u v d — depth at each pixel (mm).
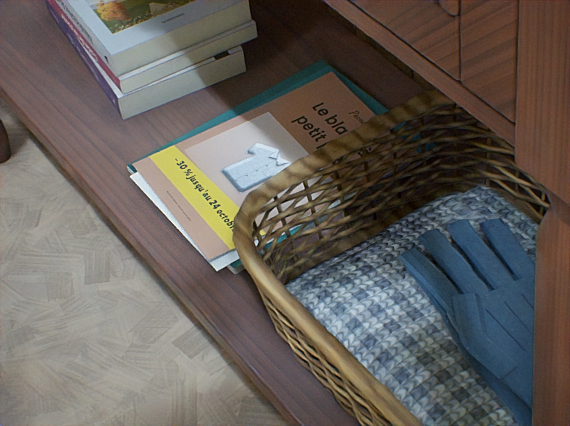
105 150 1244
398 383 971
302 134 1218
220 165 1200
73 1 1293
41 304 1383
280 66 1304
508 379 945
